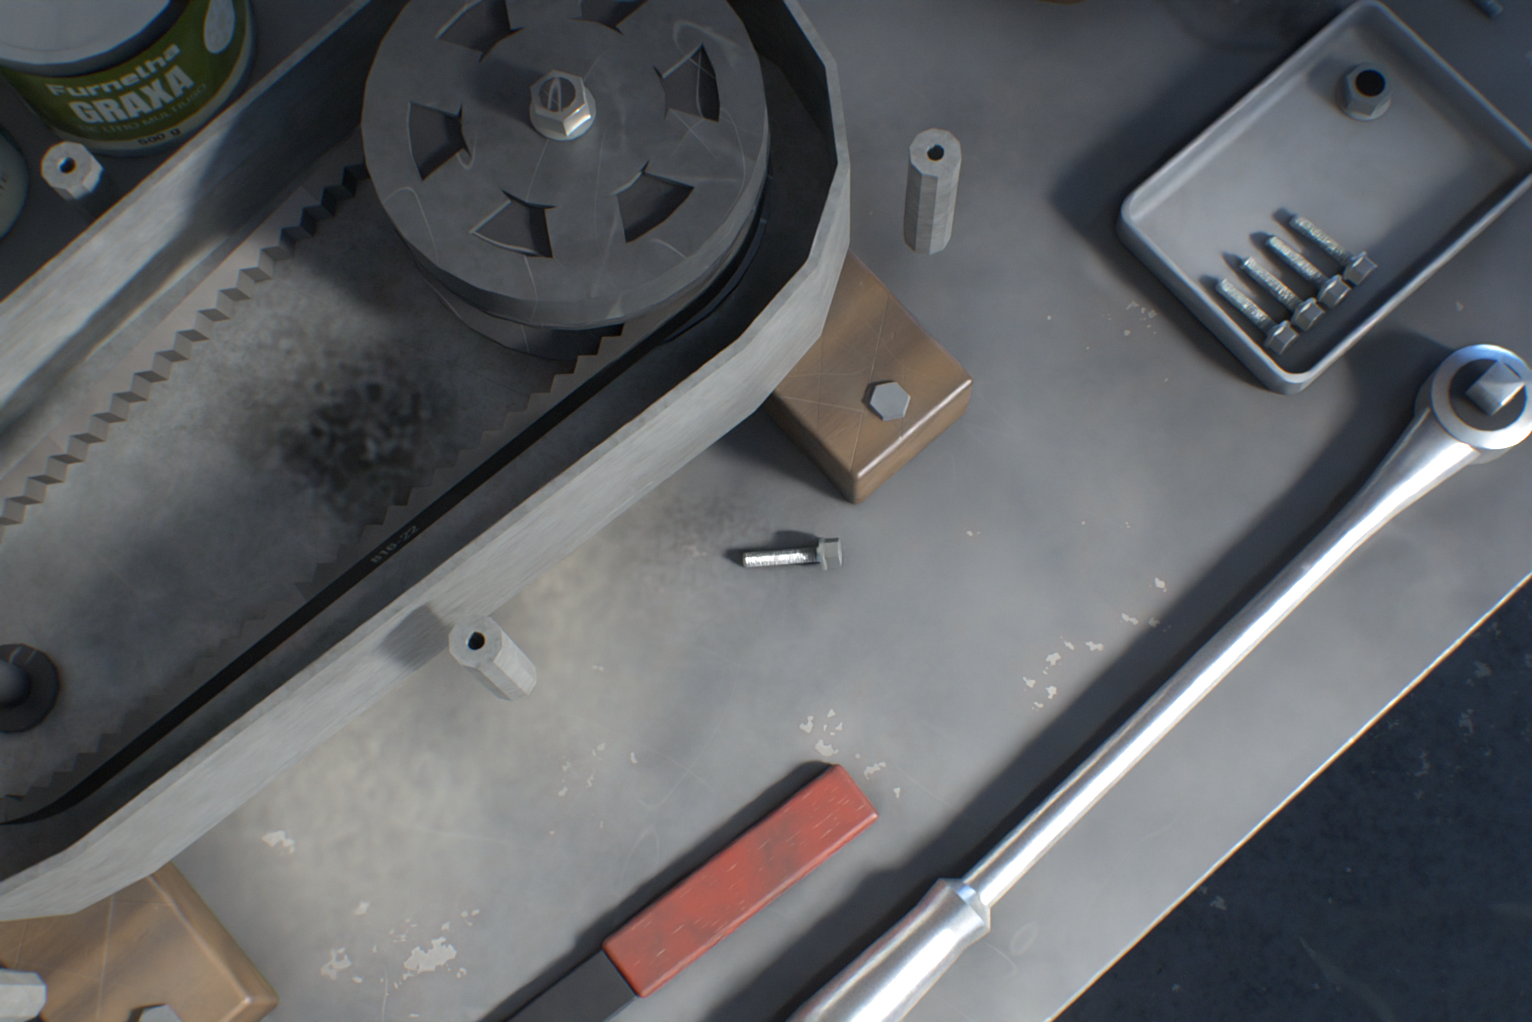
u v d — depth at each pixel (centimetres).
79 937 68.6
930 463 75.8
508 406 71.6
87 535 70.9
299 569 70.4
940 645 74.1
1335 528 72.6
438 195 64.1
